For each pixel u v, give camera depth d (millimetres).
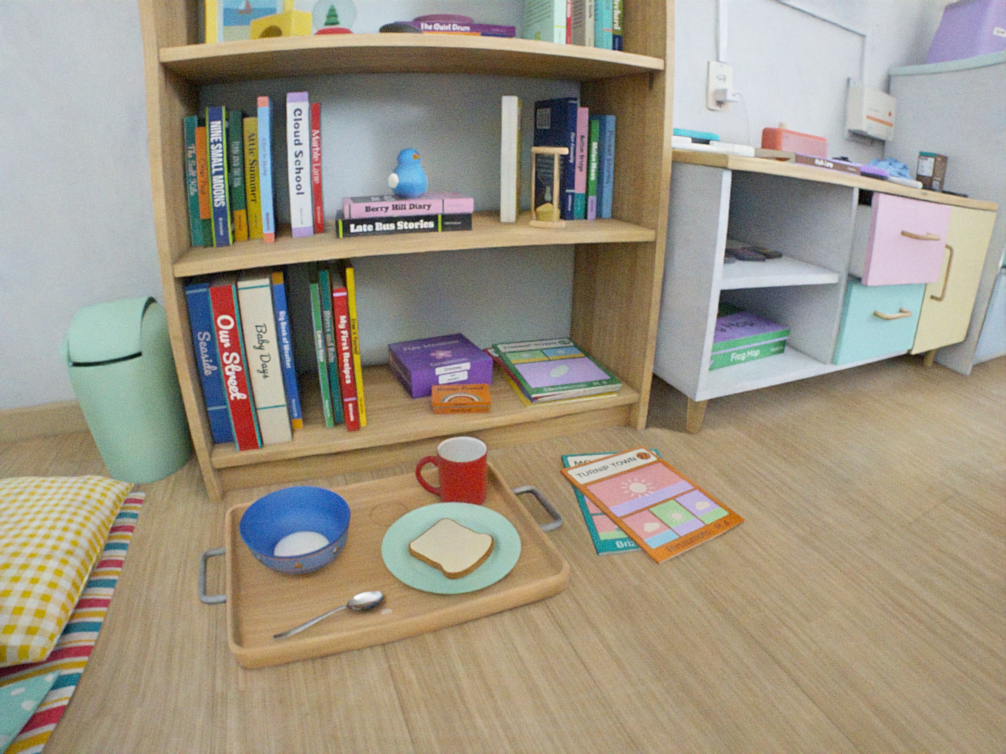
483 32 762
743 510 770
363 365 1065
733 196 1188
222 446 765
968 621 514
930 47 1270
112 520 617
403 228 773
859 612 551
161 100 547
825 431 988
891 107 1292
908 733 402
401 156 790
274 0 671
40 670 436
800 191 995
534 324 1171
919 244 927
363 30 835
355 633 519
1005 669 459
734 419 1041
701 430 1001
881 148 1436
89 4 675
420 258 1031
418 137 945
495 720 458
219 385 743
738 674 495
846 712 428
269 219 722
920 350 1129
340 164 913
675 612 590
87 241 803
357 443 811
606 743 430
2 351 798
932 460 862
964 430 965
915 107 1269
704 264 823
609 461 886
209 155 667
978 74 1100
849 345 984
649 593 622
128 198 810
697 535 707
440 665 521
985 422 996
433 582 614
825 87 1270
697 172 801
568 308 1187
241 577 607
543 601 614
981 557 610
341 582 620
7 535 497
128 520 674
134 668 456
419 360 967
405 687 490
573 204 922
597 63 762
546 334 1190
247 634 523
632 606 603
